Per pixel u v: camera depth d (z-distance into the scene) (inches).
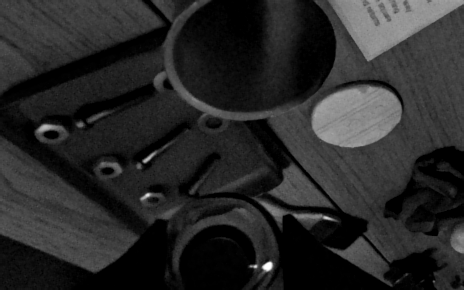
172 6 12.92
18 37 12.04
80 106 13.72
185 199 16.92
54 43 12.44
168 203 17.48
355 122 18.07
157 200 16.79
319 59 11.08
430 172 21.87
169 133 15.46
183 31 10.82
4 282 64.55
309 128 17.81
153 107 14.61
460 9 16.76
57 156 14.27
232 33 12.43
